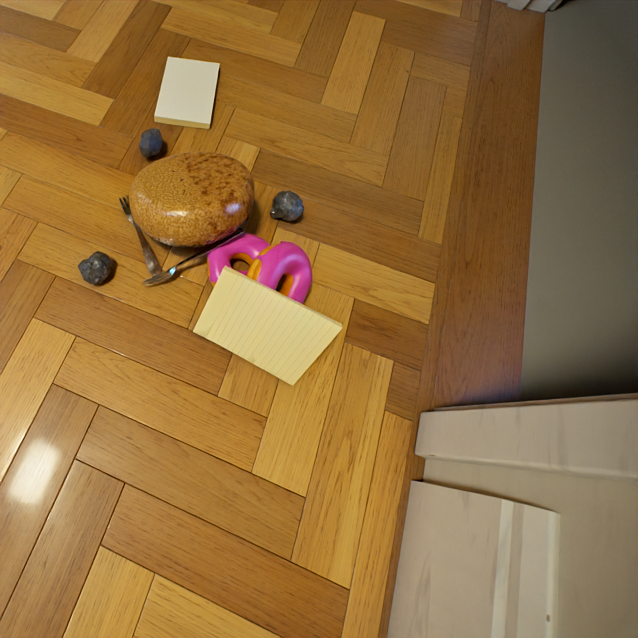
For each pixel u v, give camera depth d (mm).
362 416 385
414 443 377
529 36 594
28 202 474
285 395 392
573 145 517
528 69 567
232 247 413
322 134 519
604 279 444
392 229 466
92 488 359
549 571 228
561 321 425
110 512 352
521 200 481
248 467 367
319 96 545
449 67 569
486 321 422
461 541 287
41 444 372
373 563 339
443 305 430
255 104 538
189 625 322
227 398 390
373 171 497
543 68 570
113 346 409
